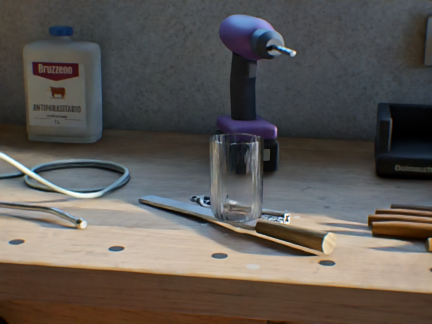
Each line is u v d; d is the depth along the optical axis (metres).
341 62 1.474
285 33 1.476
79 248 0.981
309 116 1.508
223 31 1.303
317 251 0.980
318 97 1.496
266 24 1.229
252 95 1.316
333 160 1.368
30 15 1.538
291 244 1.001
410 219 1.040
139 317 1.001
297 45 1.478
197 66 1.515
